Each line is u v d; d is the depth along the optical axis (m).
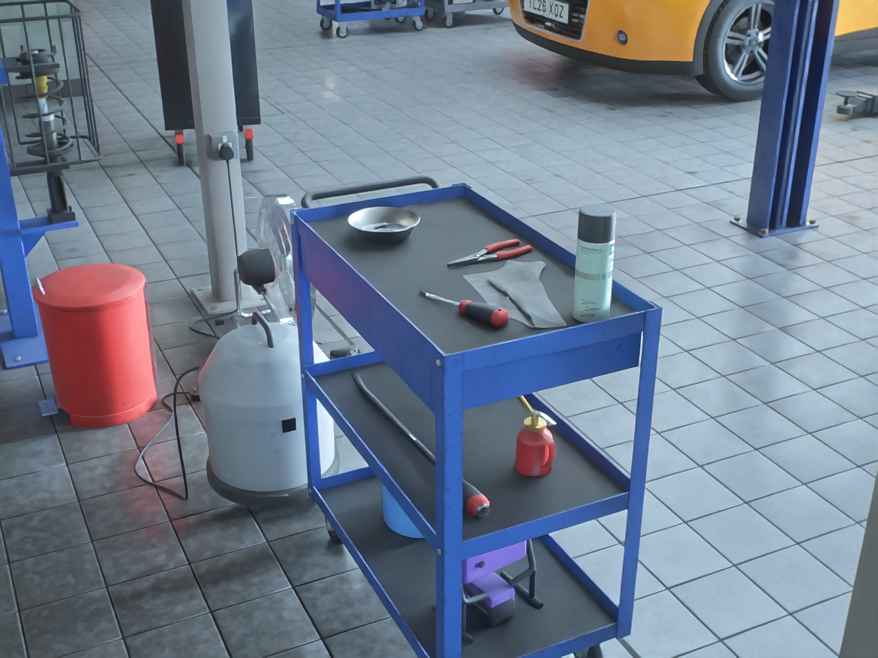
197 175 5.381
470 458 2.246
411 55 7.820
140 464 3.067
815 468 3.042
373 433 2.334
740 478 2.998
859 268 4.315
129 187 5.218
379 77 7.225
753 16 6.399
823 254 4.447
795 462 3.069
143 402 3.302
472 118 6.309
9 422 3.272
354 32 8.573
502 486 2.155
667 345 3.719
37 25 6.527
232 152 3.715
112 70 7.416
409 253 2.236
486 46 8.092
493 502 2.107
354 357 2.595
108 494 2.936
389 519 2.552
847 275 4.254
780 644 2.415
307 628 2.464
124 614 2.507
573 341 1.870
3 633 2.451
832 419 3.279
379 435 2.327
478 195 2.476
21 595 2.567
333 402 2.453
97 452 3.122
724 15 6.282
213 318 3.914
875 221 4.786
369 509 2.630
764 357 3.639
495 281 2.084
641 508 2.112
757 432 3.213
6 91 6.591
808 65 4.379
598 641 2.221
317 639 2.433
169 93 5.310
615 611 2.279
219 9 3.578
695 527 2.799
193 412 3.323
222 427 2.741
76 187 5.220
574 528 2.796
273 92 6.864
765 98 4.482
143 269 4.320
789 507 2.876
